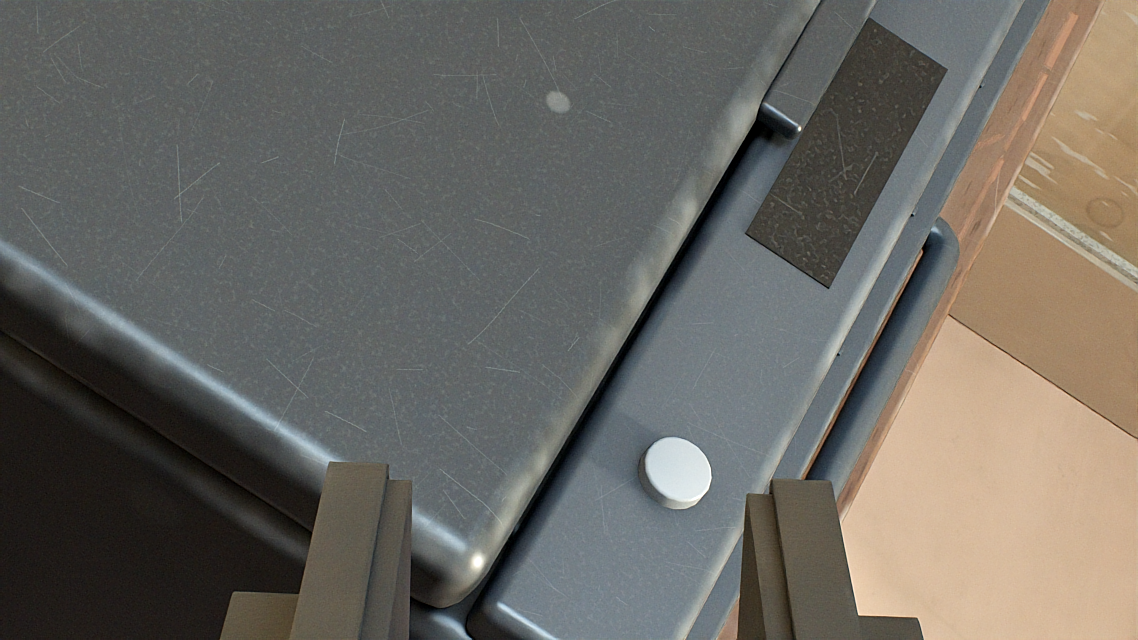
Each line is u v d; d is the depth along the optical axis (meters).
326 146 0.631
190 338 0.598
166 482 0.618
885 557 1.593
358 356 0.609
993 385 1.674
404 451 0.603
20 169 0.602
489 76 0.655
